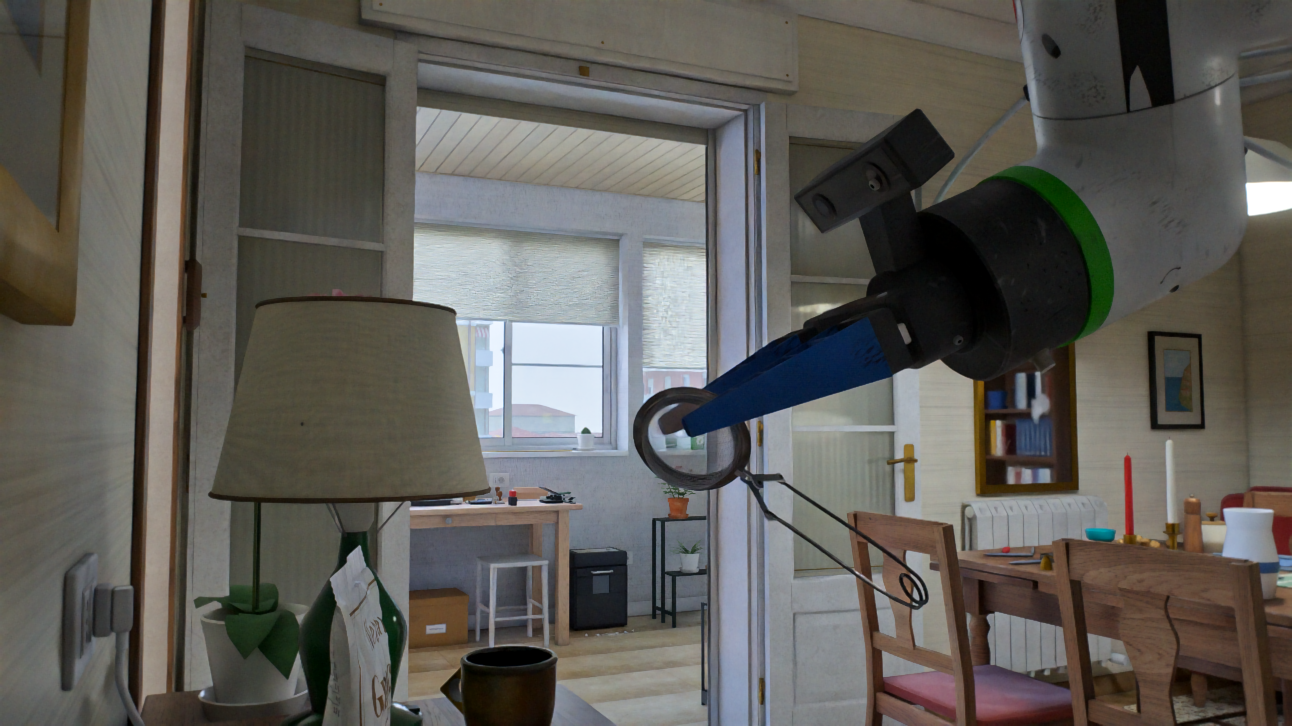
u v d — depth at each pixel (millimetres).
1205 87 475
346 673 572
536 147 4957
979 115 3922
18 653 493
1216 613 2030
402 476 795
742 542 3429
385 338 819
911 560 3448
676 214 6073
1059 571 1914
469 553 5397
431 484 811
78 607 647
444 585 5328
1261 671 1564
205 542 2468
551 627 5434
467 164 5275
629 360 5877
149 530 2033
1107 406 4125
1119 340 4181
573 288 5859
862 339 441
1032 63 514
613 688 4155
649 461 478
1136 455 4182
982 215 488
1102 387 4120
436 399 838
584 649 4892
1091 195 488
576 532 5668
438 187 5453
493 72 3117
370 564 887
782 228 3389
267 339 822
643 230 5971
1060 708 2304
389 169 2825
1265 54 537
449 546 5353
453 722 930
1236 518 2096
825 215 549
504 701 833
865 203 505
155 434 2049
